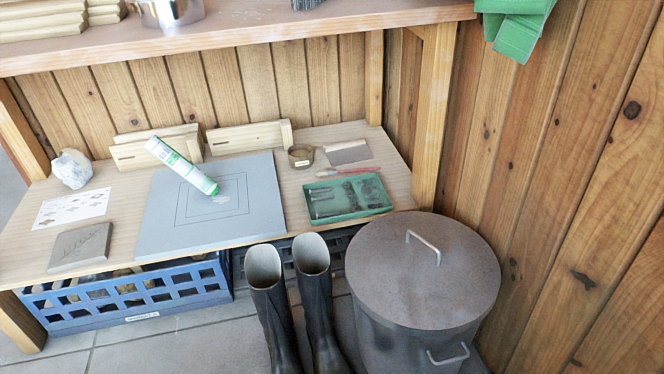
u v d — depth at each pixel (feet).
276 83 4.718
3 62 2.146
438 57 2.874
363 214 3.673
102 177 4.401
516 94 2.462
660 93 1.549
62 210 3.965
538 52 2.201
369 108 4.872
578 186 2.083
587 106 1.930
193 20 2.465
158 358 3.709
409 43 3.997
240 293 4.168
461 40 2.999
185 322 4.011
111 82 4.265
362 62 4.780
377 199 3.870
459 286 2.688
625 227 1.828
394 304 2.636
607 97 1.805
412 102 4.229
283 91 4.778
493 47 1.850
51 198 4.136
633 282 1.831
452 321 2.537
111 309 4.122
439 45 2.820
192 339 3.856
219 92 4.606
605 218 1.937
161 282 4.384
